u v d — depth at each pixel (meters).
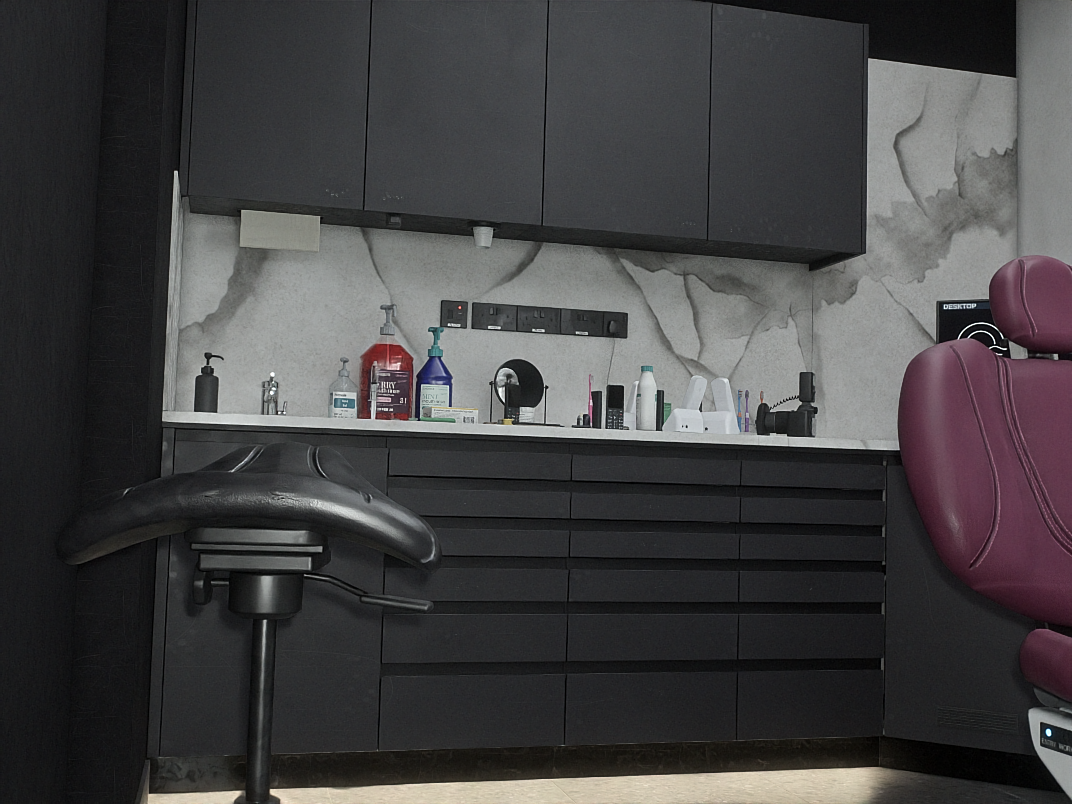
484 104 3.483
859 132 3.798
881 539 3.469
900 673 3.423
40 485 1.765
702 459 3.339
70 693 2.281
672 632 3.288
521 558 3.222
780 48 3.743
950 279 4.257
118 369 2.343
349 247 3.709
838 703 3.405
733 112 3.688
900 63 4.254
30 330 1.608
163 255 2.674
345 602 3.063
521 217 3.493
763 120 3.713
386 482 3.108
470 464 3.168
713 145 3.665
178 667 2.949
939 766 3.409
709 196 3.652
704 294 4.008
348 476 1.464
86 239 2.203
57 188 1.800
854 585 3.439
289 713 3.012
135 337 2.355
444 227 3.690
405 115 3.421
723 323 4.020
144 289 2.364
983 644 3.317
